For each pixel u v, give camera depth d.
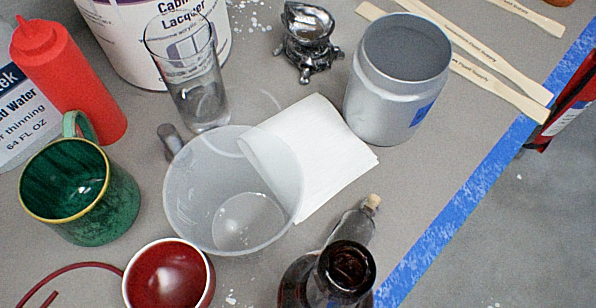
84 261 0.432
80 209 0.448
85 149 0.407
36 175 0.390
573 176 1.486
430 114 0.524
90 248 0.438
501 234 1.384
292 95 0.531
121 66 0.493
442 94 0.538
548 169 1.496
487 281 1.314
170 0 0.404
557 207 1.431
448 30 0.582
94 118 0.441
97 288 0.421
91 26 0.445
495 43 0.579
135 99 0.522
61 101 0.401
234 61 0.553
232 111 0.518
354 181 0.480
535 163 1.505
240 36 0.572
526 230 1.392
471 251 1.356
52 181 0.419
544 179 1.478
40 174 0.396
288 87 0.537
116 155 0.487
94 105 0.428
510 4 0.610
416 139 0.507
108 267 0.425
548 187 1.464
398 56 0.492
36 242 0.439
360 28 0.584
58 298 0.415
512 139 0.510
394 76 0.525
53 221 0.353
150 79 0.501
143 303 0.399
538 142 1.313
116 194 0.389
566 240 1.379
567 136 1.561
